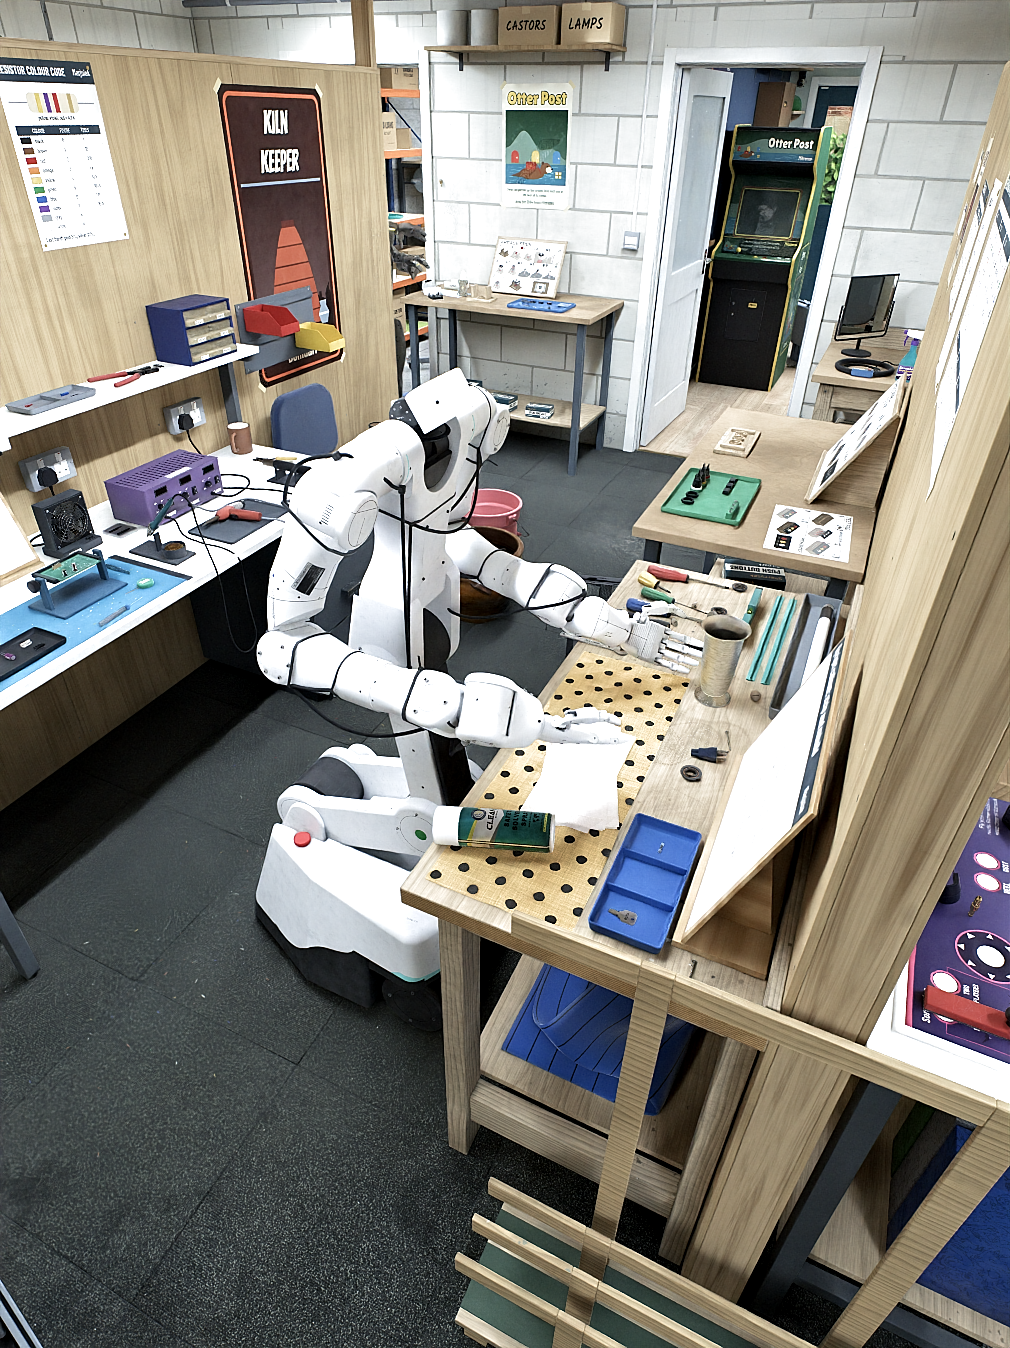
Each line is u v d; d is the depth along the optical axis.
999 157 1.378
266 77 2.706
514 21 4.078
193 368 2.523
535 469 4.935
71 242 2.232
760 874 1.084
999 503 0.597
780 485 2.430
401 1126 1.749
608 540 4.139
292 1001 1.988
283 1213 1.608
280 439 3.110
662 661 1.606
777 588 3.013
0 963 2.063
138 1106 1.775
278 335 2.853
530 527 4.252
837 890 0.853
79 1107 1.771
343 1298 1.495
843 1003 0.934
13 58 1.977
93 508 2.503
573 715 1.194
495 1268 1.495
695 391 6.359
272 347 3.057
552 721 1.205
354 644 1.556
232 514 2.421
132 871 2.315
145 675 2.900
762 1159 1.169
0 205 2.038
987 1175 0.928
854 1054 0.918
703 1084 1.606
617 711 1.567
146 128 2.352
